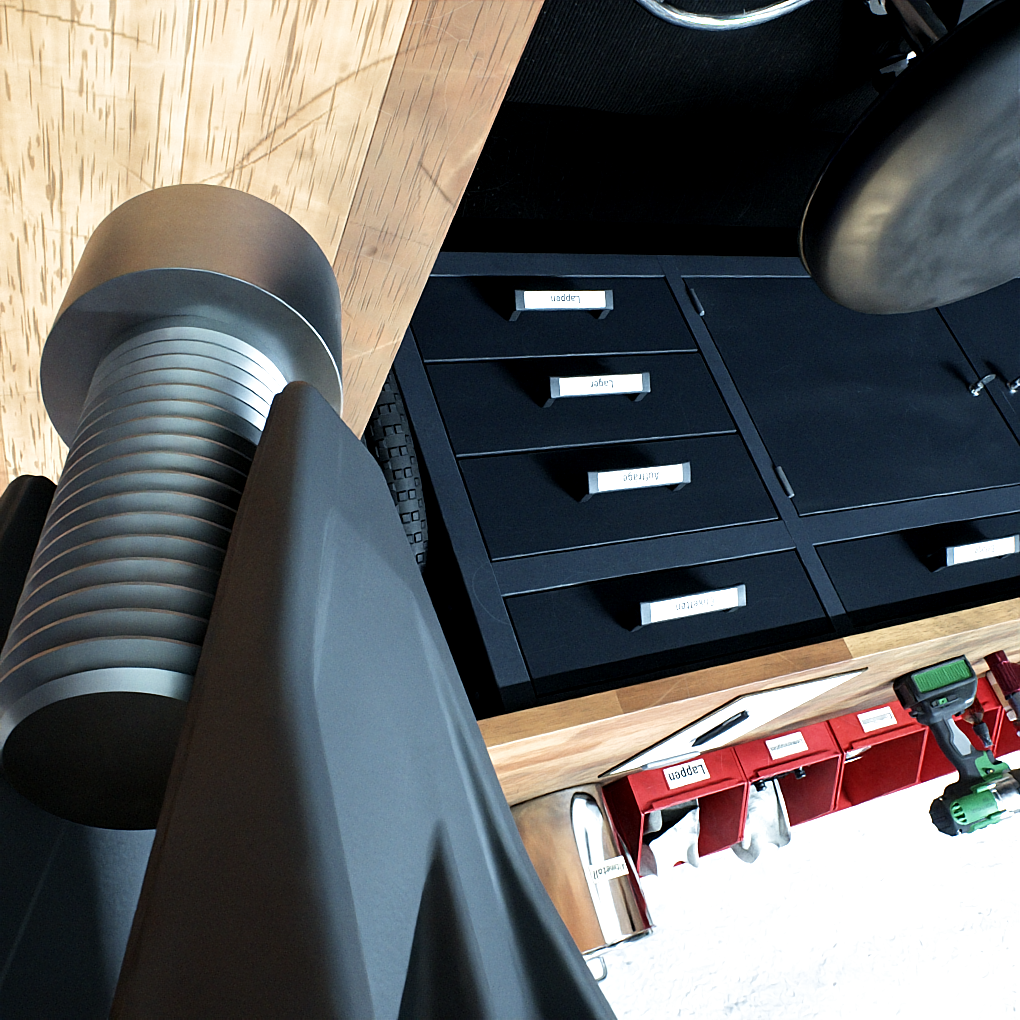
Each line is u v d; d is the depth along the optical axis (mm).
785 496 1290
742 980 1631
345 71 210
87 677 62
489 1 205
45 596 69
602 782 1436
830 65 1462
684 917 1678
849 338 1514
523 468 1157
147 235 97
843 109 1560
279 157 225
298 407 75
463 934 67
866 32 1424
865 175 677
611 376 1229
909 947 1757
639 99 1401
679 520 1204
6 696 64
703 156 1561
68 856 83
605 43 1293
